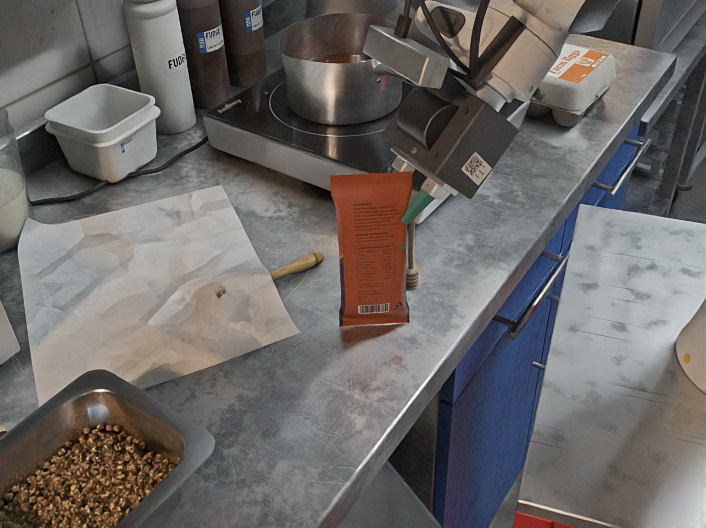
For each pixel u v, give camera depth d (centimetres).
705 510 63.9
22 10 105.4
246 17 123.3
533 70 70.0
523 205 102.6
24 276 93.6
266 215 102.2
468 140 70.0
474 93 71.3
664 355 77.3
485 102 68.9
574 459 68.0
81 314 88.2
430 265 93.5
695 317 75.8
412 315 86.9
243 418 76.2
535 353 135.3
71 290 91.4
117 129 103.7
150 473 67.8
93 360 82.6
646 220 94.4
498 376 118.3
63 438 70.6
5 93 107.4
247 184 108.0
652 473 66.7
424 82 64.1
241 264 93.7
